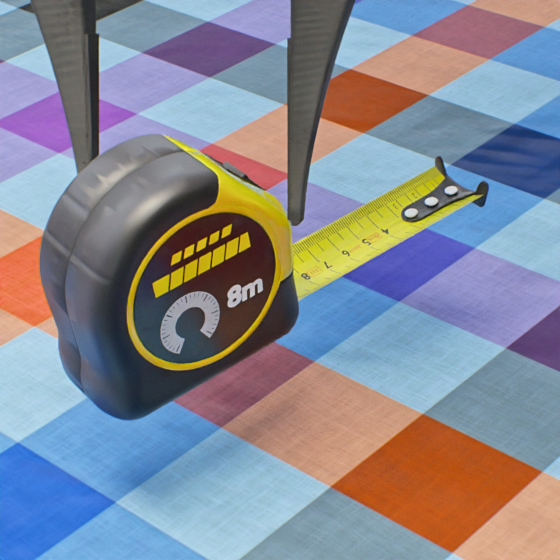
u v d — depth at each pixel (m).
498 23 0.953
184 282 0.526
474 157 0.811
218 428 0.628
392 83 0.889
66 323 0.540
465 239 0.743
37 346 0.683
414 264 0.726
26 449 0.622
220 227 0.525
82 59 0.545
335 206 0.774
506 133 0.832
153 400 0.543
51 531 0.580
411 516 0.579
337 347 0.672
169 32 0.963
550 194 0.775
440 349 0.668
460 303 0.697
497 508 0.580
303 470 0.604
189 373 0.547
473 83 0.885
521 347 0.666
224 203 0.521
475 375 0.651
